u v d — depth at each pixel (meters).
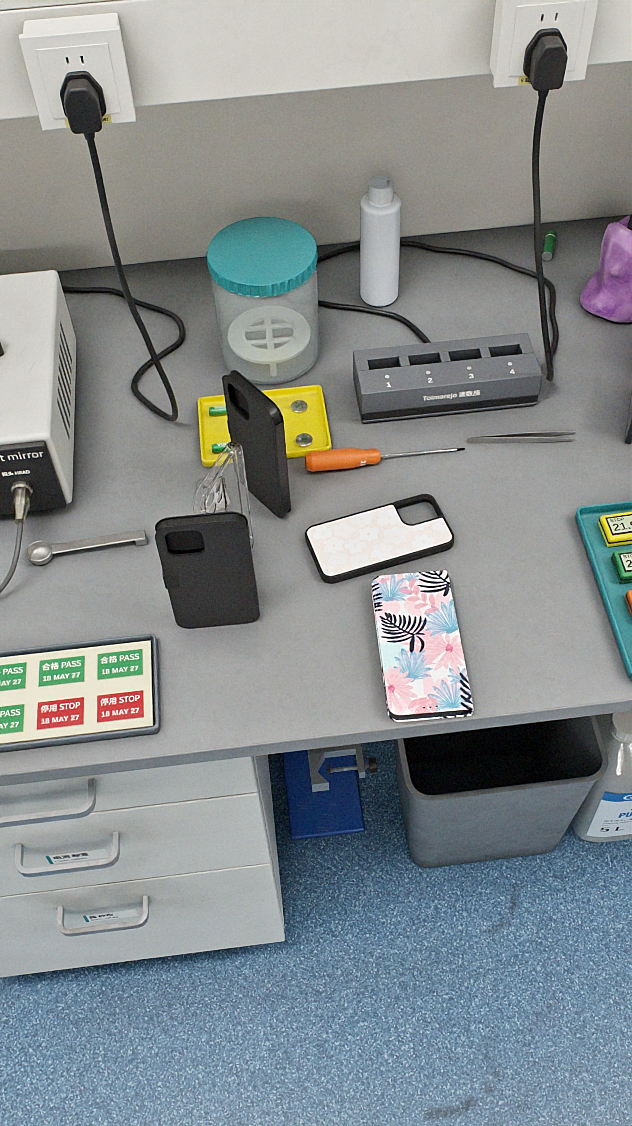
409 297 1.404
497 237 1.473
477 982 1.660
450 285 1.416
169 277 1.444
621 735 1.578
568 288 1.405
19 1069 1.606
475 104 1.338
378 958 1.686
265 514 1.194
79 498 1.216
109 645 1.088
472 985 1.657
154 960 1.695
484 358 1.257
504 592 1.122
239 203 1.412
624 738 1.581
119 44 0.931
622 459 1.226
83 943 1.518
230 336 1.323
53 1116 1.566
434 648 1.065
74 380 1.298
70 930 1.376
